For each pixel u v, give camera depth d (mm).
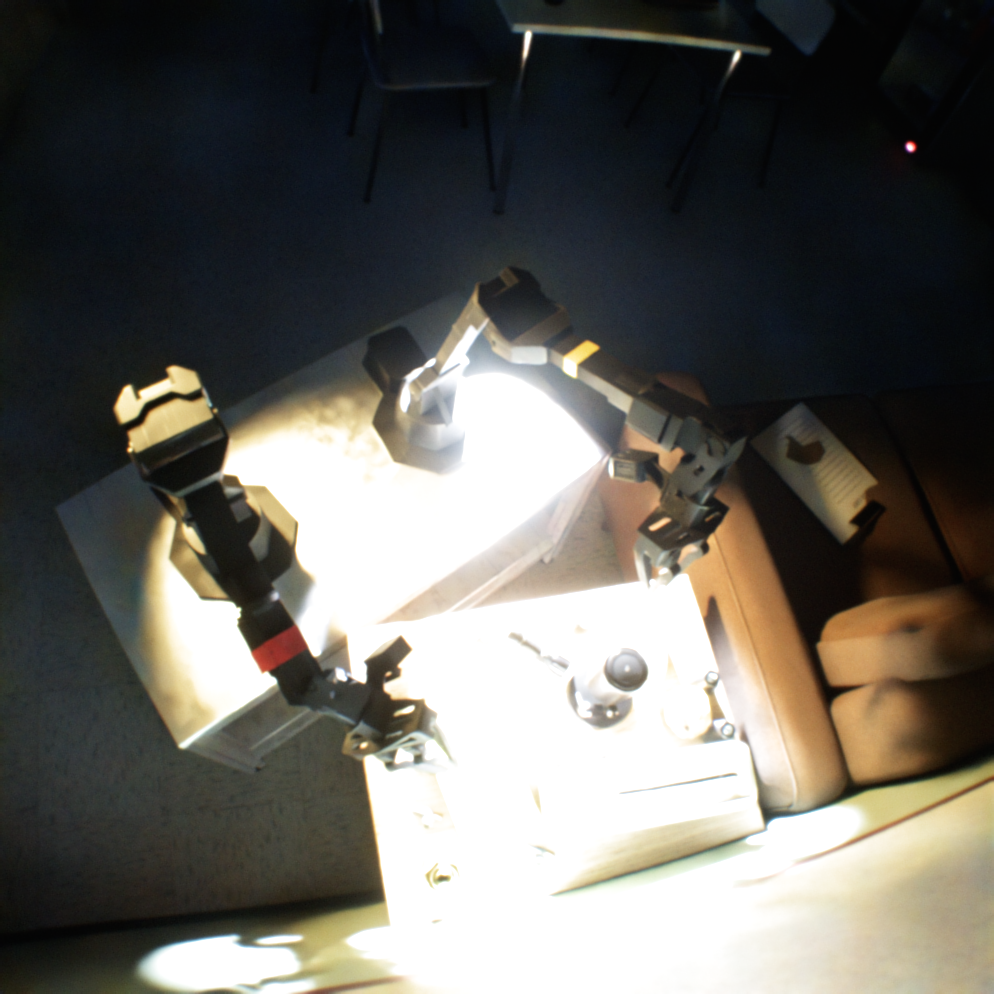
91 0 2944
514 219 2326
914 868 421
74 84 2527
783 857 642
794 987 284
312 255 2120
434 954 577
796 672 992
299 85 2639
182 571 1014
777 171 2758
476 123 2615
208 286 2006
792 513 1338
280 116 2506
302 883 1248
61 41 2710
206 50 2743
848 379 2160
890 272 2516
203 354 1874
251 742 1247
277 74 2673
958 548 1372
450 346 970
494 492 1167
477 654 972
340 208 2251
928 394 1583
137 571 1011
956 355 2326
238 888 1222
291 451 1156
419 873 809
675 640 1019
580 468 1214
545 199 2407
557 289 2173
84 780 1276
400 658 756
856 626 998
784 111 3082
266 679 959
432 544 1105
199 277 2021
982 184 2874
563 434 1246
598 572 1693
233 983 549
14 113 2366
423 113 2612
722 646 1088
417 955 584
